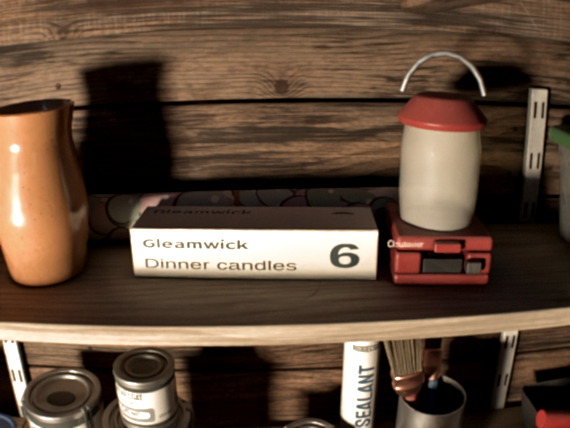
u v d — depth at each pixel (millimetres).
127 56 666
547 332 808
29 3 610
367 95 693
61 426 635
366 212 619
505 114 706
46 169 531
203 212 621
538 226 719
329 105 695
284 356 796
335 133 705
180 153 705
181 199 663
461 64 685
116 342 500
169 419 628
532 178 718
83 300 539
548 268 597
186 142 701
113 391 805
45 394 677
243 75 680
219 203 662
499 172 729
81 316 509
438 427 636
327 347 794
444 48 678
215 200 664
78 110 684
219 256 579
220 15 628
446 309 521
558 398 795
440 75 688
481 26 641
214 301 542
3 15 611
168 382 618
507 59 684
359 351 685
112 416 647
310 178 721
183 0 621
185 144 702
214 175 715
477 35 674
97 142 695
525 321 512
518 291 549
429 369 693
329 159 715
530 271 592
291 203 665
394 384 651
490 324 511
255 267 582
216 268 584
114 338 499
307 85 687
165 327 498
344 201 669
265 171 716
